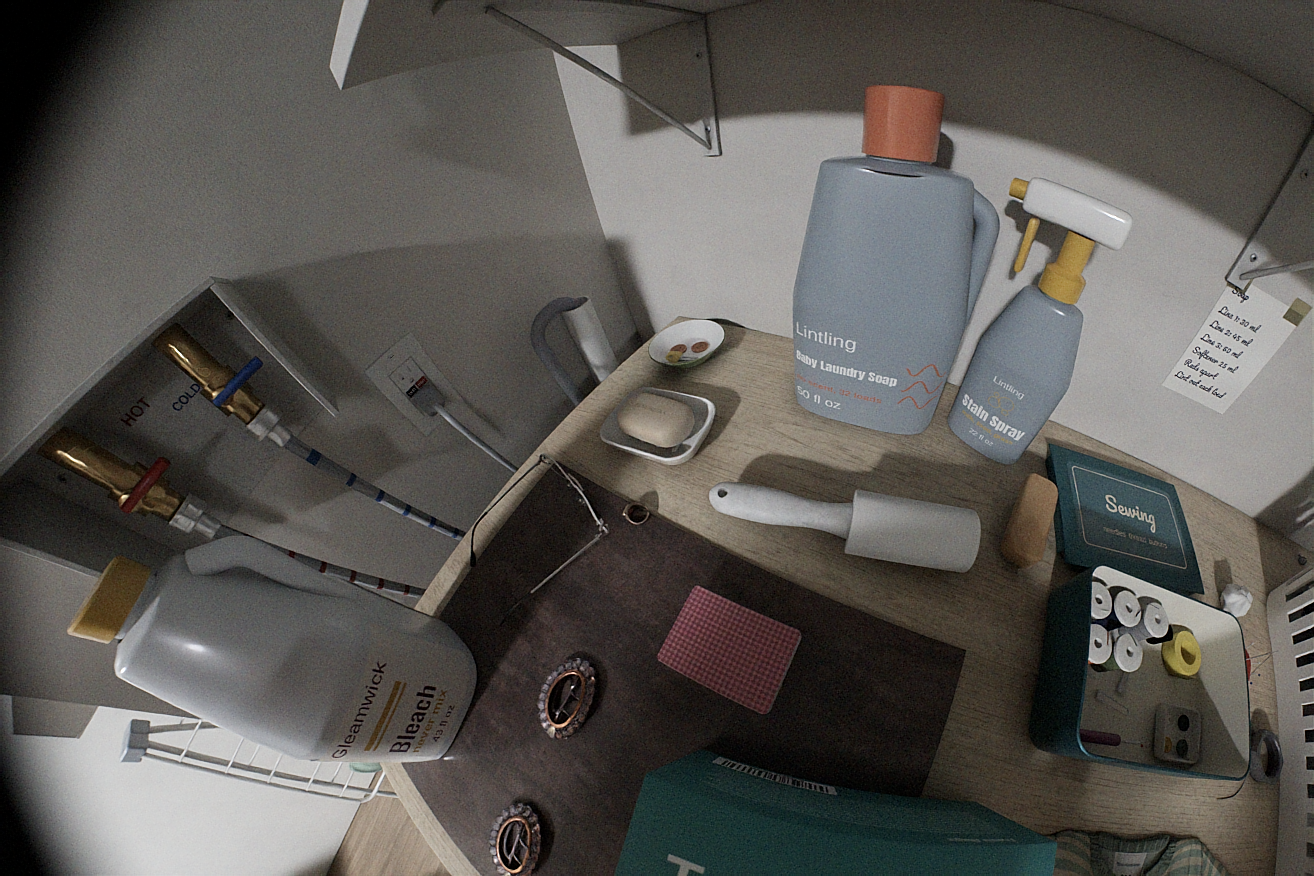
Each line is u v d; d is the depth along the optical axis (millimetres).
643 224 403
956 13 124
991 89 161
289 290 112
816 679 223
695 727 202
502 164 251
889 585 265
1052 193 159
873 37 160
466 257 271
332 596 113
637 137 297
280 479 141
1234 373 196
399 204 174
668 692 216
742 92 231
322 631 92
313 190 96
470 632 229
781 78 211
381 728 112
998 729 193
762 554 284
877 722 203
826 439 355
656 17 150
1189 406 252
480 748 172
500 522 301
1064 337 214
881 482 323
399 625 156
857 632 242
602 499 314
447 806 137
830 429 363
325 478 188
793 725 204
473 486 383
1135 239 187
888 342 271
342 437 200
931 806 150
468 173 222
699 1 141
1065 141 164
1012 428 293
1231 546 248
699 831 102
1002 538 284
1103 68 107
